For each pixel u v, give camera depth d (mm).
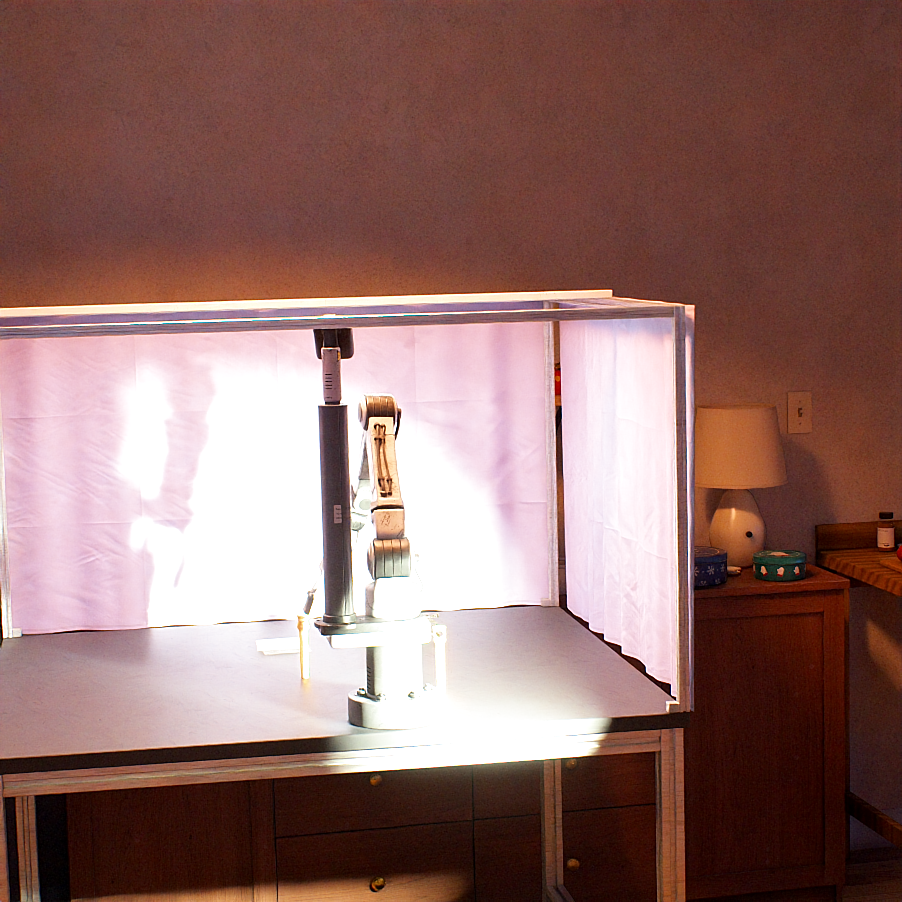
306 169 4982
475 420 4517
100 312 3777
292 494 4452
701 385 5267
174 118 4898
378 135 5012
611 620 4137
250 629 4379
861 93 5280
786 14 5212
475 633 4271
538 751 3496
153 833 4615
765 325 5288
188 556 4433
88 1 4825
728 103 5203
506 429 4538
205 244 4947
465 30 5032
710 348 5262
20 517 4367
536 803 4803
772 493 5342
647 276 5204
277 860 4677
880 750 5490
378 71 4995
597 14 5102
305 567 4473
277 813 4666
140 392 4378
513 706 3600
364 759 3453
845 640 5350
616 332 3989
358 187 5015
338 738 3421
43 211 4854
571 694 3682
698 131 5193
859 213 5313
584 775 4822
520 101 5082
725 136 5210
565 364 4449
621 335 3954
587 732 3497
